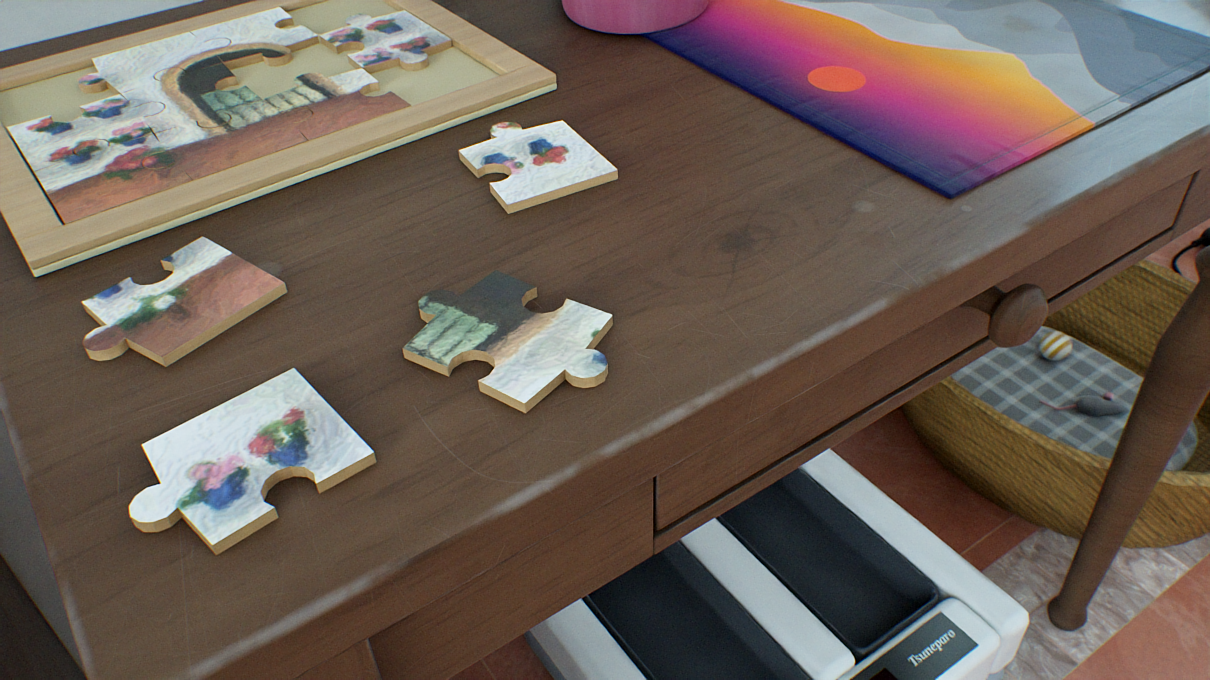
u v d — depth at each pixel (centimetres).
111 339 37.8
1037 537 118.1
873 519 104.5
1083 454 106.7
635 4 56.8
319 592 29.2
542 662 104.3
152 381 36.6
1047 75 52.6
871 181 45.6
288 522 31.3
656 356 36.8
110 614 28.9
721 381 35.6
